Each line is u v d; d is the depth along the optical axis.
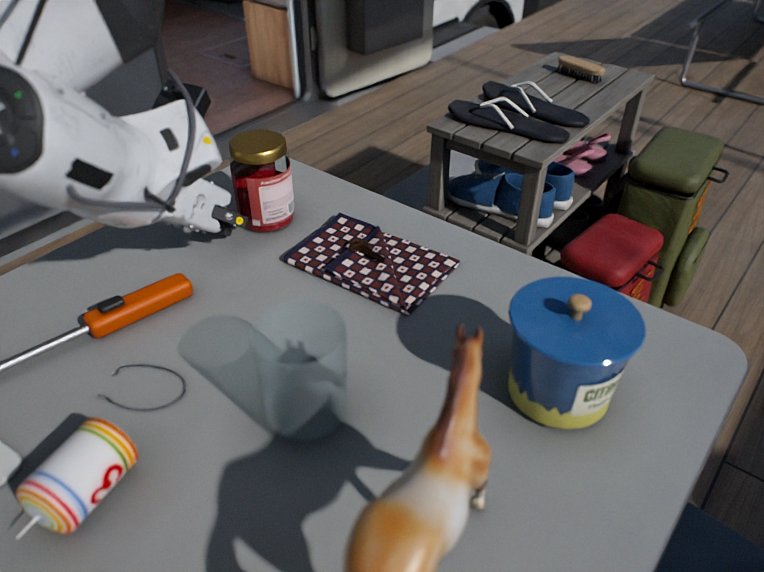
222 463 0.525
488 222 1.493
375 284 0.694
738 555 0.741
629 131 1.732
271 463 0.526
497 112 1.377
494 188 1.484
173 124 0.558
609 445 0.542
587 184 1.636
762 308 1.769
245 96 2.912
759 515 1.272
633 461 0.529
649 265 1.453
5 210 1.989
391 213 0.827
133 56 0.508
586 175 1.660
